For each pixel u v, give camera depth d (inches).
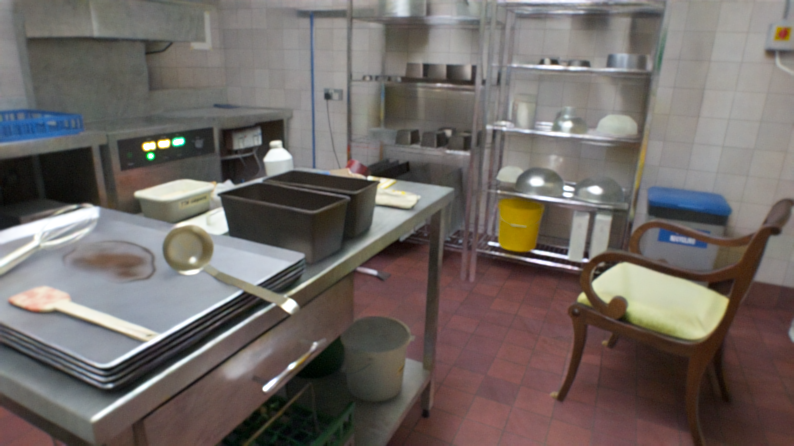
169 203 44.96
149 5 102.39
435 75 112.58
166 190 49.18
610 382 82.26
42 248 36.18
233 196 39.48
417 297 110.50
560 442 68.60
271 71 152.19
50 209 98.71
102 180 100.51
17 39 102.79
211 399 27.57
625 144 114.63
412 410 74.24
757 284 110.26
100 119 119.60
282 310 32.57
